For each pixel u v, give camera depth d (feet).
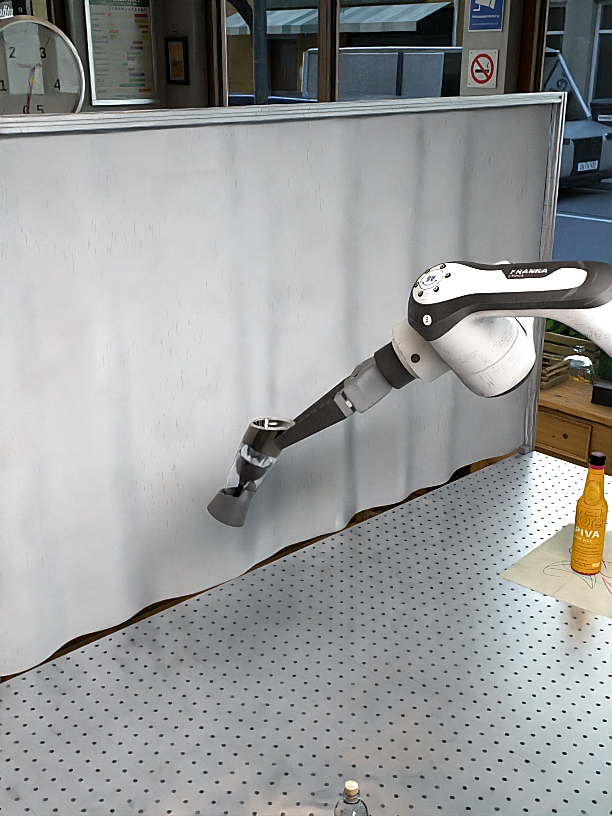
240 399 5.470
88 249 4.588
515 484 7.018
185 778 4.174
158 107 16.328
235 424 5.474
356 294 5.987
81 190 4.487
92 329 4.711
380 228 5.980
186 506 5.395
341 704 4.643
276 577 5.765
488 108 6.406
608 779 4.178
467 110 6.218
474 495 6.842
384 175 5.877
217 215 5.029
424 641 5.140
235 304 5.273
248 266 5.295
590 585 5.685
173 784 4.141
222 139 4.942
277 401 5.739
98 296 4.691
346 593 5.594
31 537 4.749
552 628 5.261
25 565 4.752
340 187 5.594
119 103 15.774
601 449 9.562
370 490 6.600
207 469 5.414
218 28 15.519
